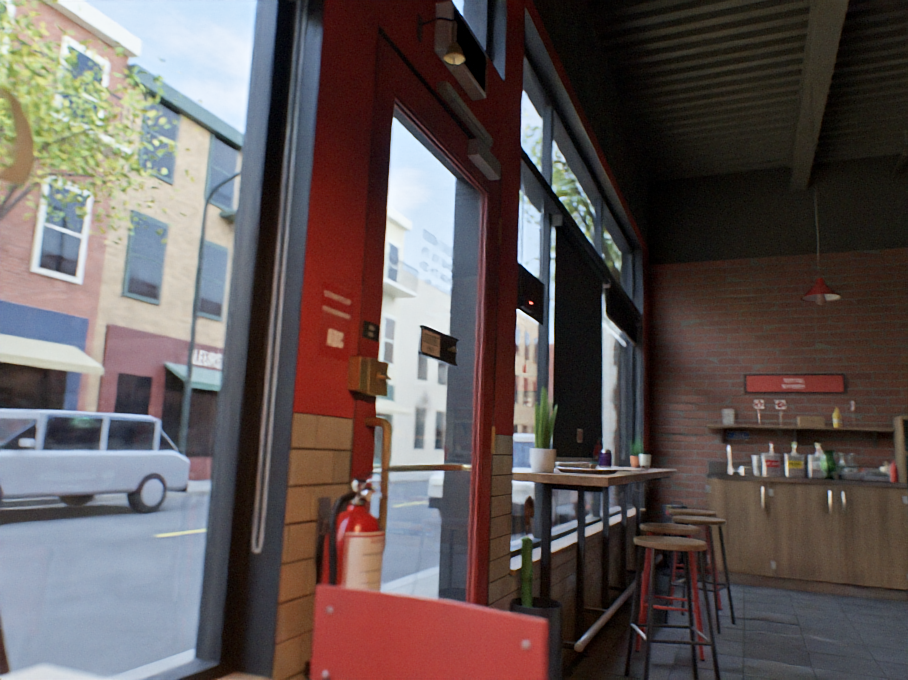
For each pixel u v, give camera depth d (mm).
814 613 4777
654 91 5353
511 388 2775
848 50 4782
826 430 6097
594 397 4657
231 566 1377
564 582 3504
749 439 6350
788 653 3746
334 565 1392
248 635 1379
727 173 6821
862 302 6166
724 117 5794
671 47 4822
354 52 1695
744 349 6495
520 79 2996
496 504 2577
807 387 6216
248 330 1442
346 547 1413
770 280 6499
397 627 1075
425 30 2088
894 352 6005
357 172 1695
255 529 1414
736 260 6651
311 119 1531
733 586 5682
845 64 4925
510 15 2885
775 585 5679
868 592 5418
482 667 995
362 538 1420
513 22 2922
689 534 3699
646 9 4439
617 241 6412
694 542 3142
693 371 6644
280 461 1416
